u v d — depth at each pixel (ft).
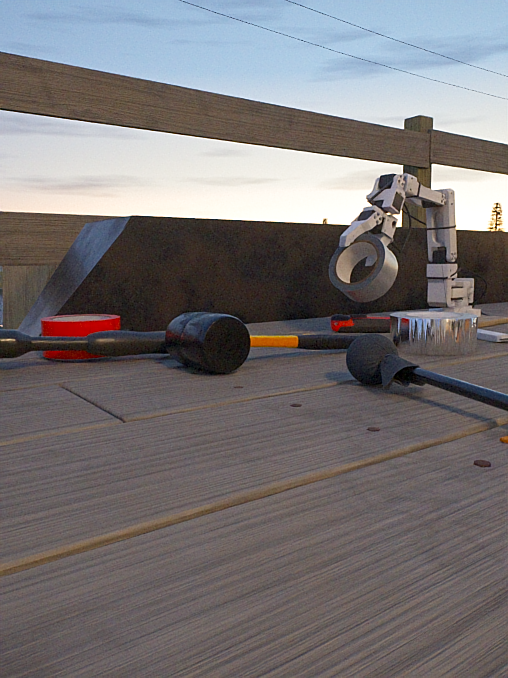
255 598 0.731
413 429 1.451
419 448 1.339
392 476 1.142
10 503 1.021
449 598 0.728
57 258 5.033
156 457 1.257
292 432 1.434
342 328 3.401
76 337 2.366
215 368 2.103
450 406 1.677
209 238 3.956
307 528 0.922
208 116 5.758
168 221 3.763
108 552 0.850
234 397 1.804
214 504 1.018
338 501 1.025
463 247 5.637
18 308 9.333
